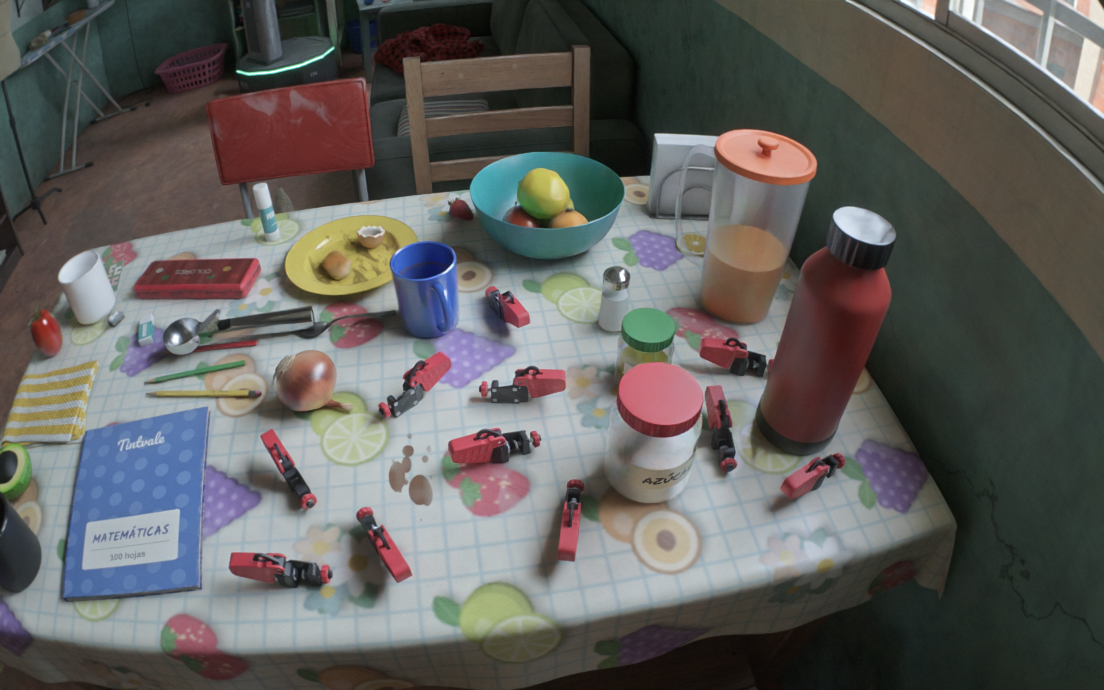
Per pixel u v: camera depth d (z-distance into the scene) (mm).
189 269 917
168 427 714
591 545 627
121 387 773
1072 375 481
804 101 933
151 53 3771
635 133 1705
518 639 576
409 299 794
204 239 1020
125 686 581
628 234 1008
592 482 681
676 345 829
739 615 640
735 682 807
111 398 758
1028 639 524
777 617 651
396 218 1045
